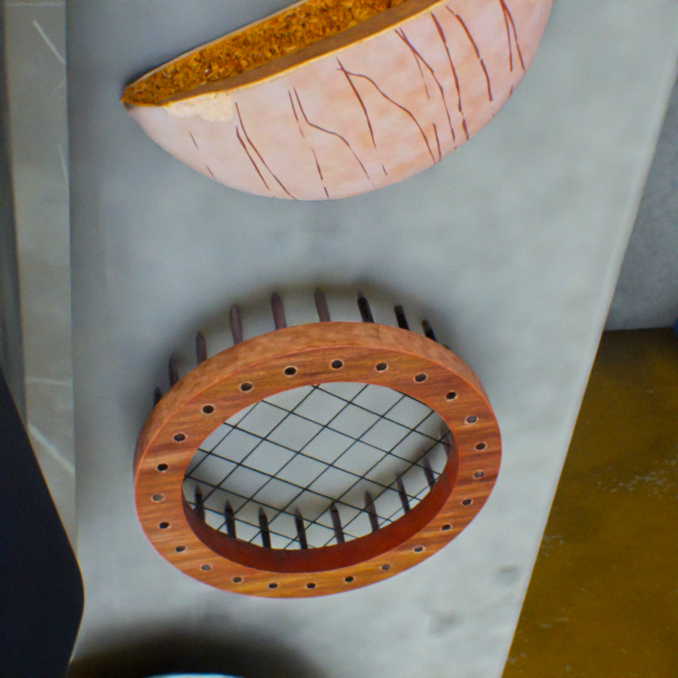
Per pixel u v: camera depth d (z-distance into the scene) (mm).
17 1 155
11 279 201
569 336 285
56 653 83
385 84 201
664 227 1390
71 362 199
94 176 232
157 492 256
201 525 275
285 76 198
